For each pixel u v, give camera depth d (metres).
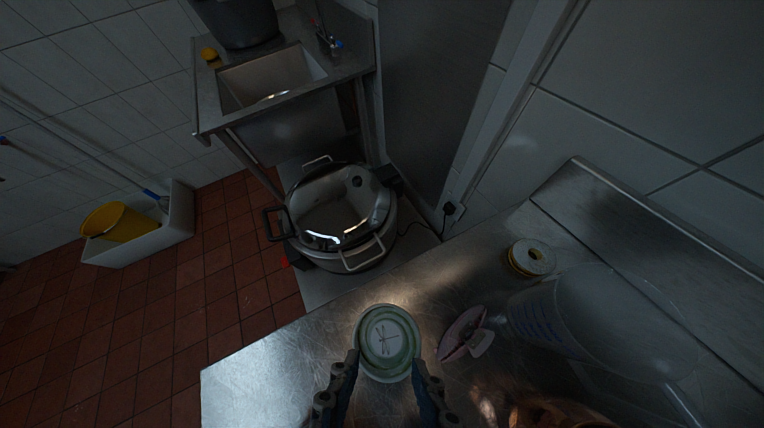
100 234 1.258
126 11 0.927
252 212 1.548
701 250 0.205
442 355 0.246
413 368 0.187
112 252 1.305
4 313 1.387
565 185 0.293
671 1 0.172
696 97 0.182
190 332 1.164
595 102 0.242
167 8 0.968
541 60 0.264
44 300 1.398
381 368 0.256
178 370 1.075
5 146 1.086
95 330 1.243
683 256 0.218
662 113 0.202
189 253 1.435
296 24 0.965
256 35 0.853
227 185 1.731
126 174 1.436
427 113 0.536
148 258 1.459
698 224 0.214
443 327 0.279
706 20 0.162
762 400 0.211
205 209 1.626
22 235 1.451
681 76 0.183
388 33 0.530
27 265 1.574
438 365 0.259
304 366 0.277
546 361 0.248
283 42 0.870
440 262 0.323
